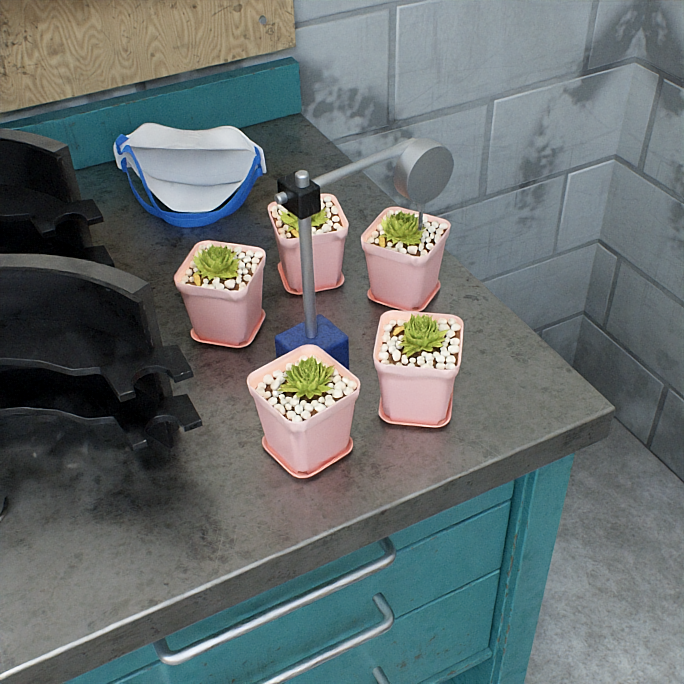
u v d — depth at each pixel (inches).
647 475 77.36
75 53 45.53
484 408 34.51
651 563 70.62
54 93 46.22
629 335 76.67
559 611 67.57
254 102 51.60
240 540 30.08
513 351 36.95
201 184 47.31
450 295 39.87
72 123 47.27
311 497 31.40
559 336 82.03
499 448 32.93
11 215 36.74
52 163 36.27
